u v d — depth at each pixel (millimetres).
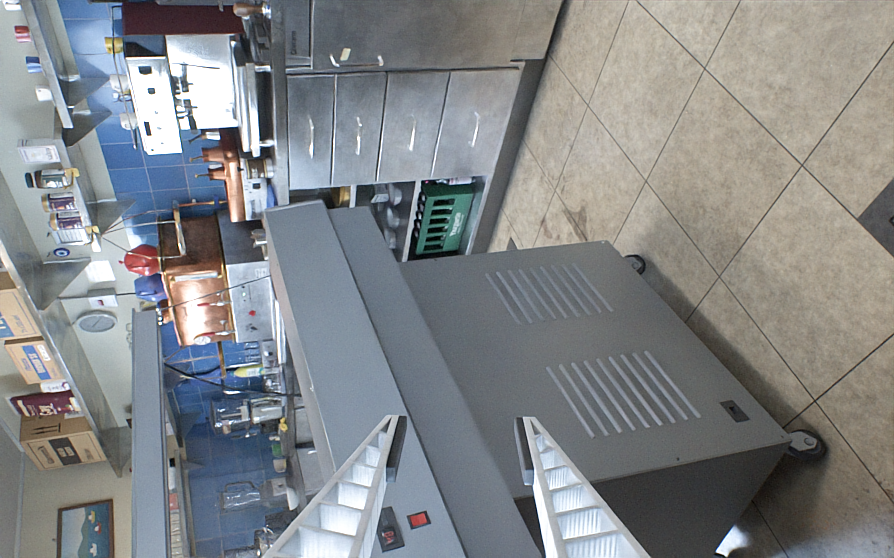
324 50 2150
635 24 1977
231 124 2674
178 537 4424
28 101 2700
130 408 4602
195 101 2554
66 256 3388
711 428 1494
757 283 1677
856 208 1391
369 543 129
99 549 4304
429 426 1324
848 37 1352
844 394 1485
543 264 1940
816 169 1468
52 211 2923
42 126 2800
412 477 1192
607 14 2098
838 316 1470
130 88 2395
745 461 1491
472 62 2331
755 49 1576
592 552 123
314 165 2513
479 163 2726
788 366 1622
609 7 2083
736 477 1532
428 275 1856
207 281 3175
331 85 2261
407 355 1476
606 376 1598
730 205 1725
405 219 2978
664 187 1961
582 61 2268
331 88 2270
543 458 161
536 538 1449
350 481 153
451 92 2411
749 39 1589
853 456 1486
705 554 1793
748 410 1546
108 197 3169
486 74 2389
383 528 1115
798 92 1482
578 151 2376
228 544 4428
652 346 1696
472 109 2497
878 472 1433
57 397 3928
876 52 1302
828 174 1442
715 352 1859
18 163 2907
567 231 2532
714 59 1703
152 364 1779
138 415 1643
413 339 1518
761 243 1646
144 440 1586
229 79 2518
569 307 1793
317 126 2378
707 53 1722
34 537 4310
